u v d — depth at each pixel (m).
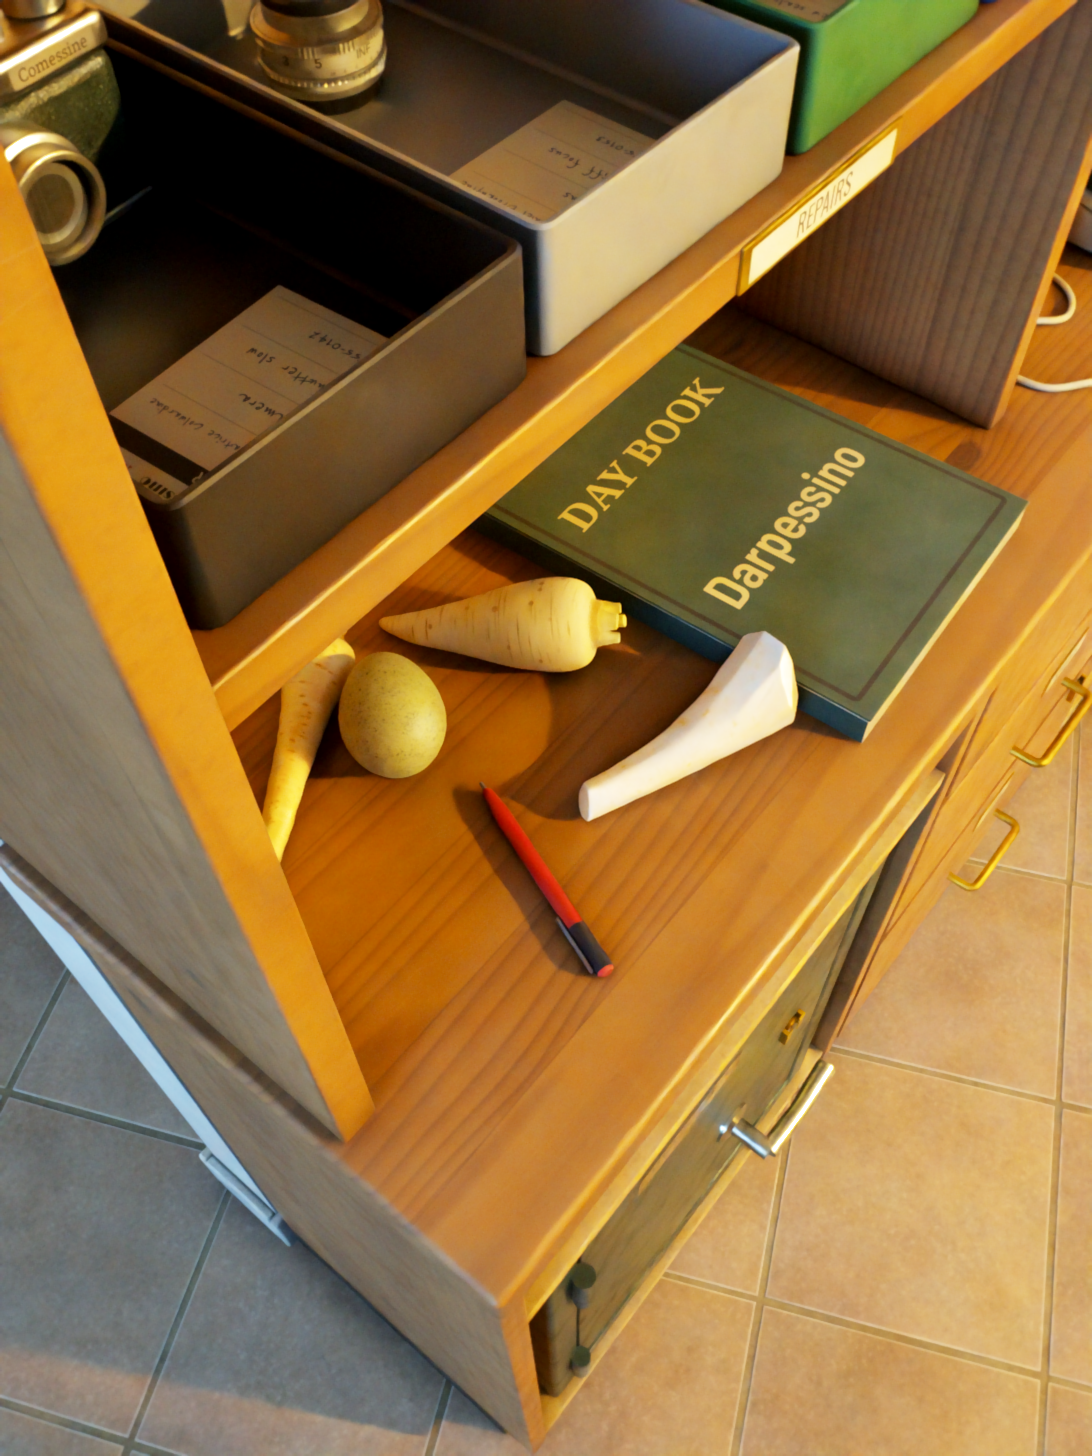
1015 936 1.659
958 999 1.611
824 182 0.484
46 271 0.236
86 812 0.473
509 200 0.469
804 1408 1.356
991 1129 1.519
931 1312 1.407
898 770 0.737
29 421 0.250
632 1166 0.827
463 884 0.699
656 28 0.476
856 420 0.900
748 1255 1.443
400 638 0.785
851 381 0.923
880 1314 1.407
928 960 1.641
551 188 0.473
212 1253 1.449
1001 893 1.694
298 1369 1.381
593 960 0.664
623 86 0.503
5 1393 1.370
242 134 0.431
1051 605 0.811
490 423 0.410
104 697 0.335
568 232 0.394
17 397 0.245
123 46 0.446
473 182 0.476
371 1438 1.344
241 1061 0.644
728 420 0.867
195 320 0.434
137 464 0.394
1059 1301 1.412
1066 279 0.987
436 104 0.507
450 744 0.750
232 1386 1.372
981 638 0.791
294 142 0.415
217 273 0.448
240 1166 1.255
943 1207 1.470
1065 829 1.747
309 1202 0.994
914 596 0.779
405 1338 1.367
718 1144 1.223
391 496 0.392
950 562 0.794
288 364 0.420
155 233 0.461
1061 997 1.613
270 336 0.428
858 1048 1.577
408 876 0.702
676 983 0.666
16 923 1.682
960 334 0.855
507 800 0.729
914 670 0.777
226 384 0.415
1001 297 0.817
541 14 0.507
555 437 0.428
